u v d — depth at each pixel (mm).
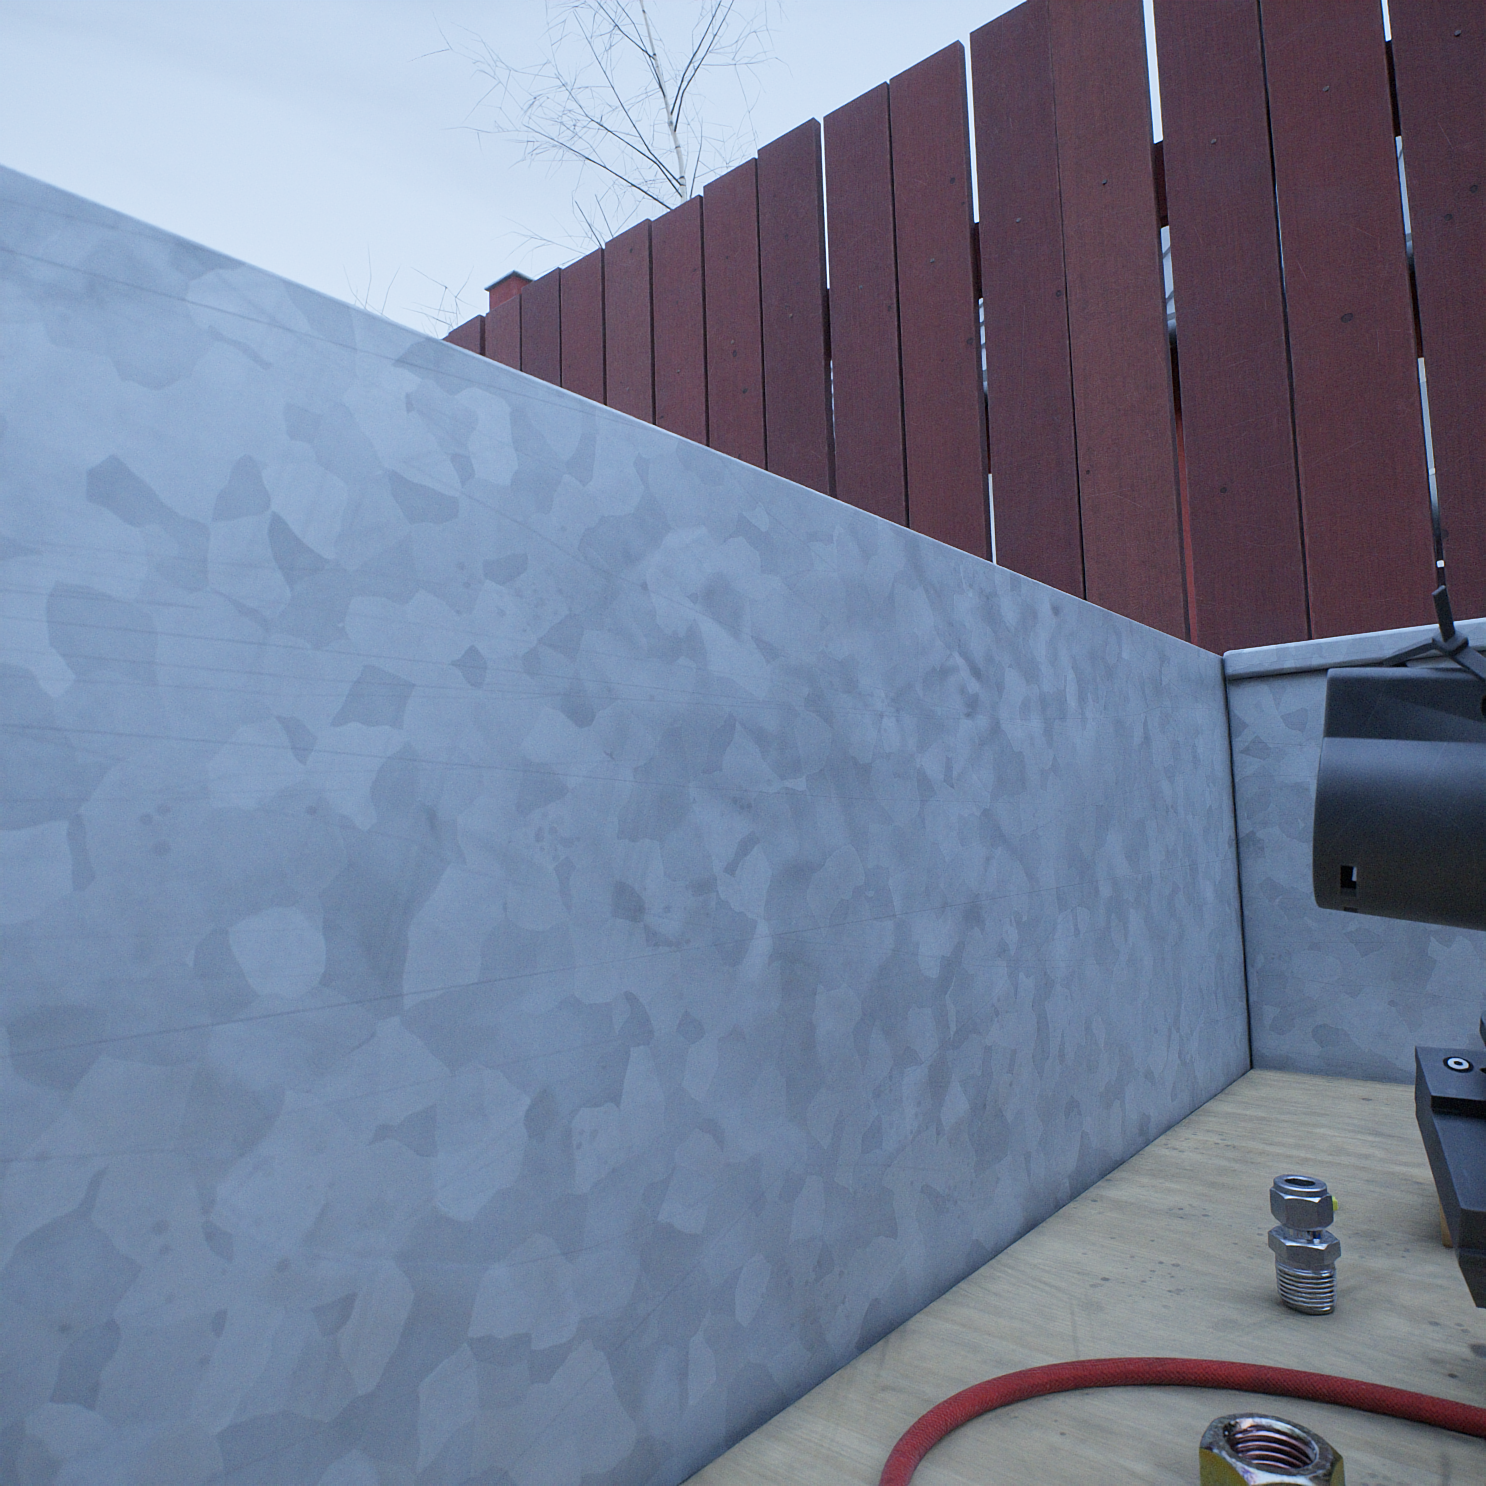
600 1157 286
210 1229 207
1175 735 705
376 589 247
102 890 197
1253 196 1107
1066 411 1235
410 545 255
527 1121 269
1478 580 962
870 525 421
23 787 188
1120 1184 534
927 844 437
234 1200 211
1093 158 1227
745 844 345
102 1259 192
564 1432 270
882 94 1430
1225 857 774
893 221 1413
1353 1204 495
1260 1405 326
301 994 225
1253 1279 417
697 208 1657
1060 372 1242
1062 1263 439
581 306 1833
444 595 261
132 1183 197
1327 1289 384
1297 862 768
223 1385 206
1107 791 600
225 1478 205
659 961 310
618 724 305
